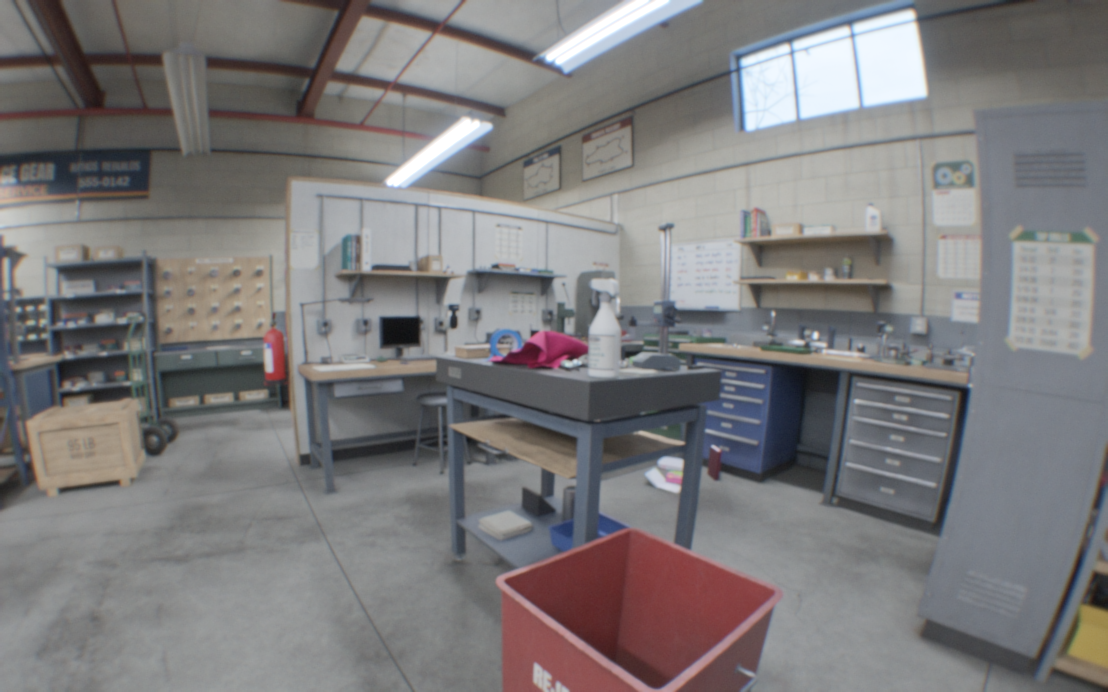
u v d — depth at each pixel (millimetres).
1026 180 859
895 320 2594
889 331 2238
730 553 2019
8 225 3411
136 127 4072
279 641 1365
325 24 3686
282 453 3542
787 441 3091
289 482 2894
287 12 3379
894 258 2533
